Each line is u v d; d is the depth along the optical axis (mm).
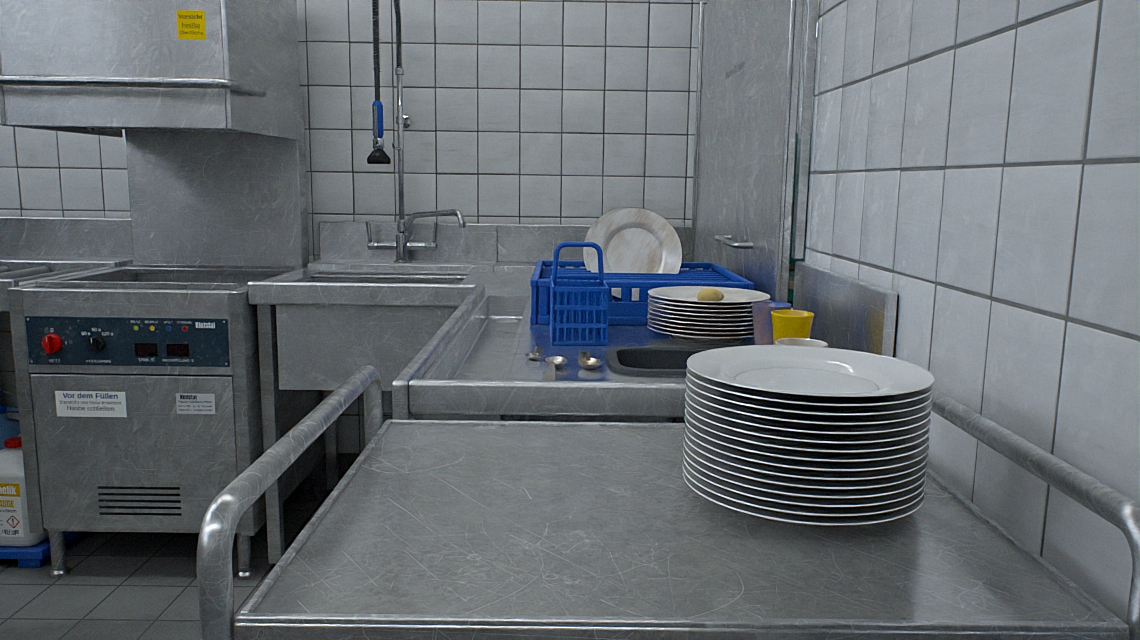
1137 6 746
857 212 1459
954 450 1085
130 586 2524
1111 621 665
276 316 2485
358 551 777
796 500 818
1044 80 890
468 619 650
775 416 820
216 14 2308
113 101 2342
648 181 3142
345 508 878
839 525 854
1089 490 718
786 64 1726
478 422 1185
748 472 846
